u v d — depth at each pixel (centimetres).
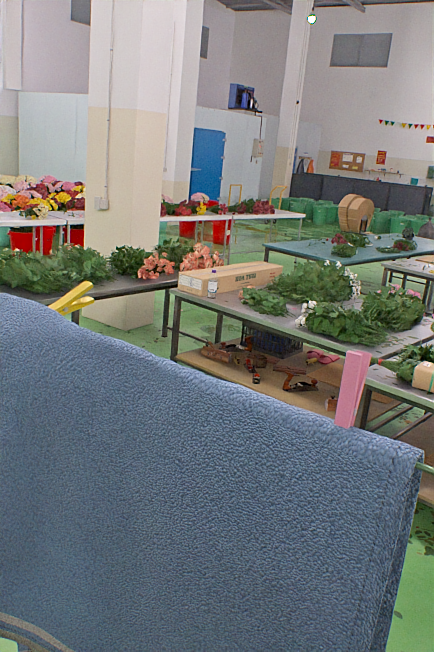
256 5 2391.7
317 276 445.2
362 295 832.2
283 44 2432.8
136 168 539.6
